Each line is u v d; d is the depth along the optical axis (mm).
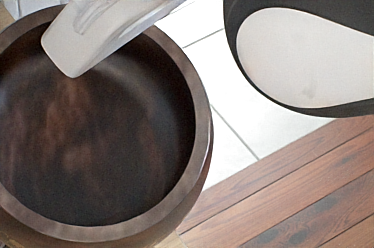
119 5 619
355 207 1897
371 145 1994
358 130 2019
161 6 679
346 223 1873
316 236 1854
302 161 1967
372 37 466
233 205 1898
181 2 722
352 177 1942
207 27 2205
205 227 1865
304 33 475
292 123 2029
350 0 464
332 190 1922
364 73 477
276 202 1903
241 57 508
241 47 503
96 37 622
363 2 462
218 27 2205
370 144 1996
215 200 1905
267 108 2055
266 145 1992
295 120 2035
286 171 1951
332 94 493
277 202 1903
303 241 1847
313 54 479
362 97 490
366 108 495
